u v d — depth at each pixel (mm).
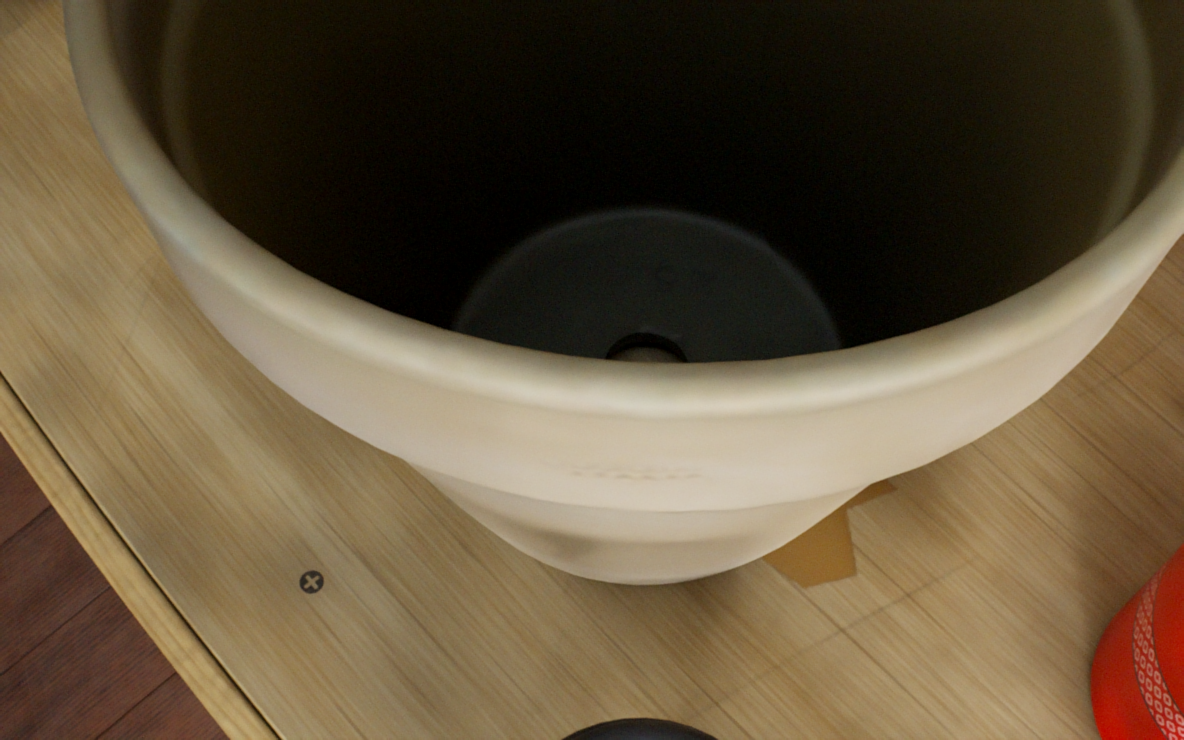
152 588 397
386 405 214
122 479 412
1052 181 319
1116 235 217
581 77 417
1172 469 443
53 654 1284
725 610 408
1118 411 452
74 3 223
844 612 411
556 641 400
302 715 383
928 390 207
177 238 204
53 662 1280
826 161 421
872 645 407
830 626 409
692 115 432
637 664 398
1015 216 337
